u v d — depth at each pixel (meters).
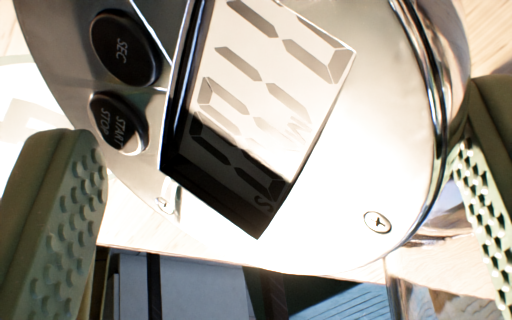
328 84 0.086
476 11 0.146
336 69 0.084
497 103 0.095
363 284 1.024
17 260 0.087
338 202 0.093
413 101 0.073
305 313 1.113
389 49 0.071
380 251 0.095
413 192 0.083
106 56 0.100
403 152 0.079
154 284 1.387
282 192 0.108
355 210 0.092
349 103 0.079
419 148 0.078
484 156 0.088
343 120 0.082
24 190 0.098
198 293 1.881
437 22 0.071
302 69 0.087
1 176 0.179
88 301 1.385
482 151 0.089
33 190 0.098
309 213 0.099
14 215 0.094
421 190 0.082
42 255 0.090
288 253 0.110
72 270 0.098
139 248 0.230
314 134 0.094
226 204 0.116
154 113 0.106
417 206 0.084
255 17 0.086
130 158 0.120
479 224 0.093
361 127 0.081
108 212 0.203
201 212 0.118
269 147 0.102
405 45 0.069
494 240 0.085
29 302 0.085
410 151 0.079
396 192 0.085
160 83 0.099
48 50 0.112
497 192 0.083
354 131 0.082
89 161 0.110
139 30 0.093
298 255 0.108
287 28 0.084
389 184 0.085
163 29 0.091
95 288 1.714
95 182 0.112
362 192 0.089
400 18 0.068
